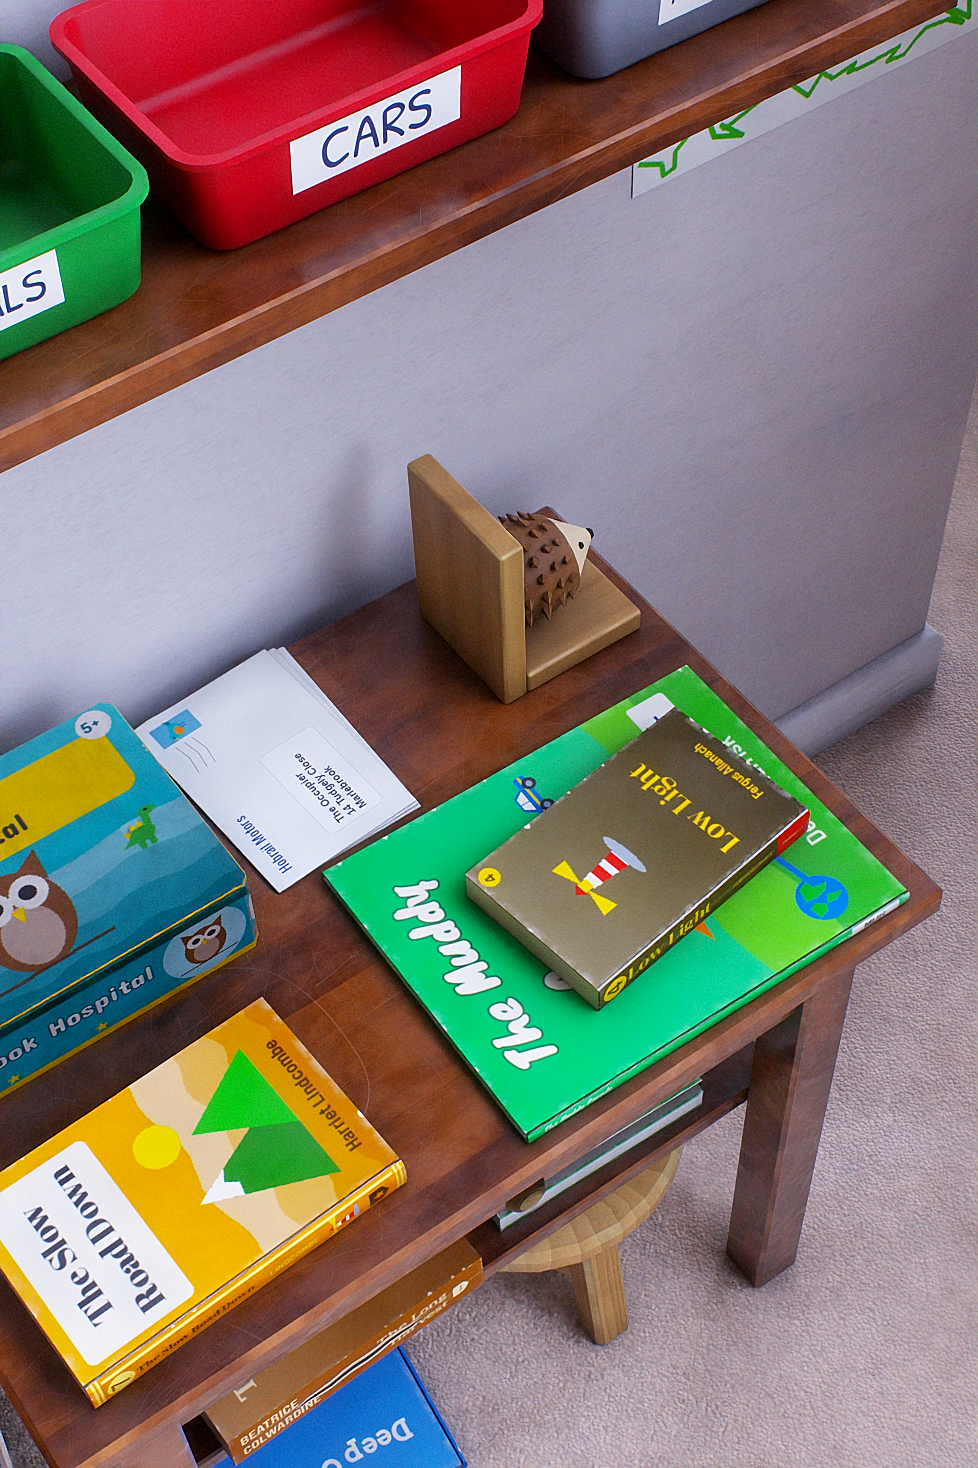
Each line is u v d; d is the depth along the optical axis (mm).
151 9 992
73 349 925
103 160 920
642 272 1410
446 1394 1663
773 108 1378
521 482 1483
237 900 1223
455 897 1274
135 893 1214
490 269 1319
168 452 1256
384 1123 1195
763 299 1512
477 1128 1192
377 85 933
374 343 1300
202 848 1232
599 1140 1313
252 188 932
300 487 1347
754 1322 1690
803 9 1058
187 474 1278
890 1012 1855
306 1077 1187
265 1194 1145
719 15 1042
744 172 1405
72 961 1188
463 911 1268
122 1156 1161
